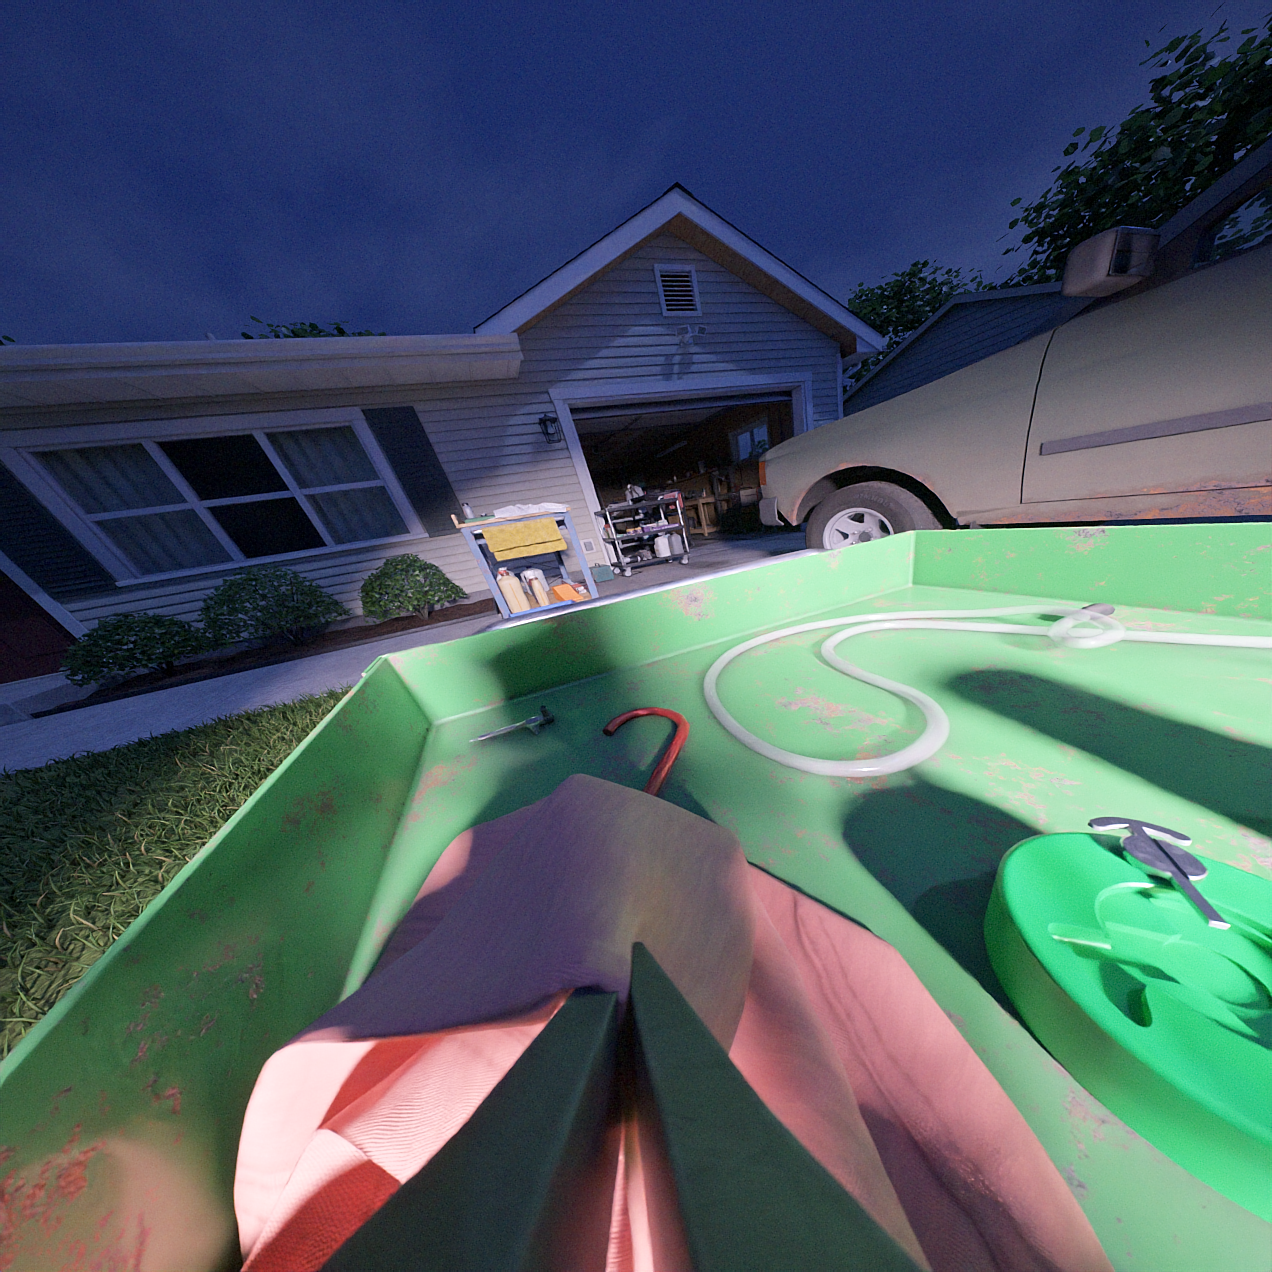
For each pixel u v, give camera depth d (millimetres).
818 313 3858
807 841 124
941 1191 58
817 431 1815
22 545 2600
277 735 1379
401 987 73
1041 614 262
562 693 268
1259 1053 54
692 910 82
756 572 305
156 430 2642
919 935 94
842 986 85
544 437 3512
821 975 88
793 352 4067
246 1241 61
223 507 5448
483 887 98
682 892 85
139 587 2896
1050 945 70
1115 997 64
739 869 98
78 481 2756
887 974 84
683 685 248
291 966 92
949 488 1416
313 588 3167
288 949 93
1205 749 133
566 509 1903
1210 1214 55
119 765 1418
